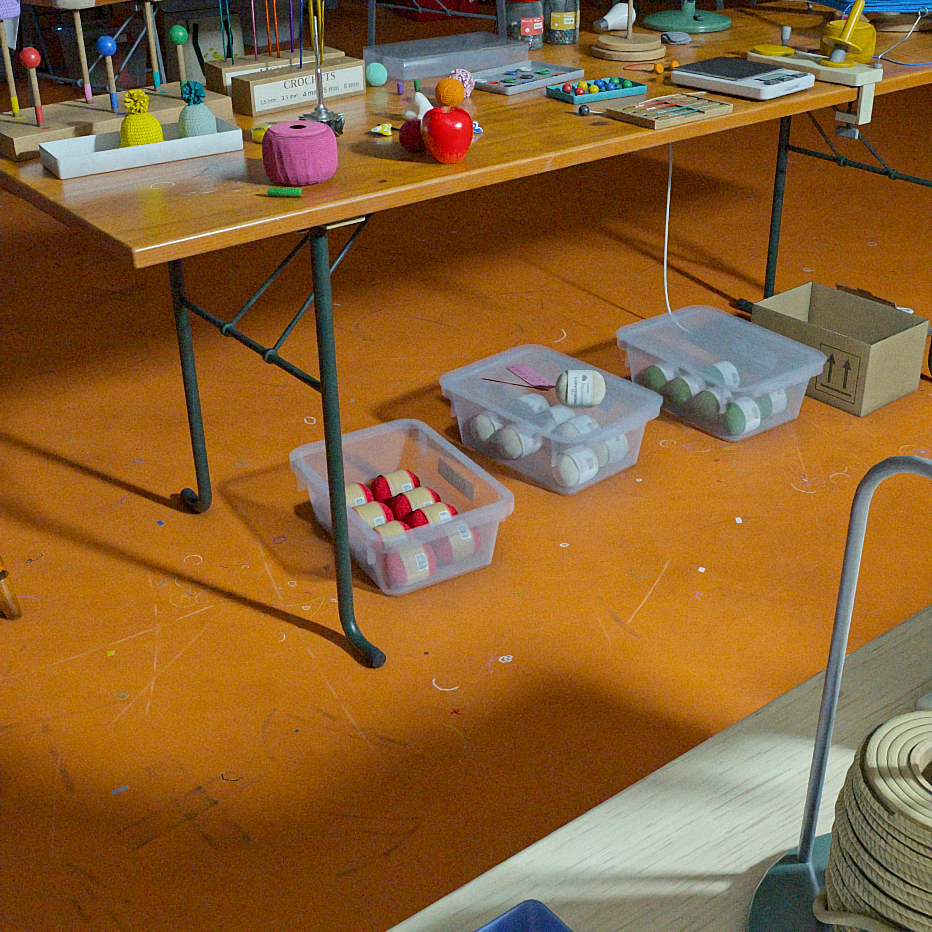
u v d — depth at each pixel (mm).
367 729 1871
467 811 1720
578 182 4328
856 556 370
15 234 3936
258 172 1733
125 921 1559
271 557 2285
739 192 4204
